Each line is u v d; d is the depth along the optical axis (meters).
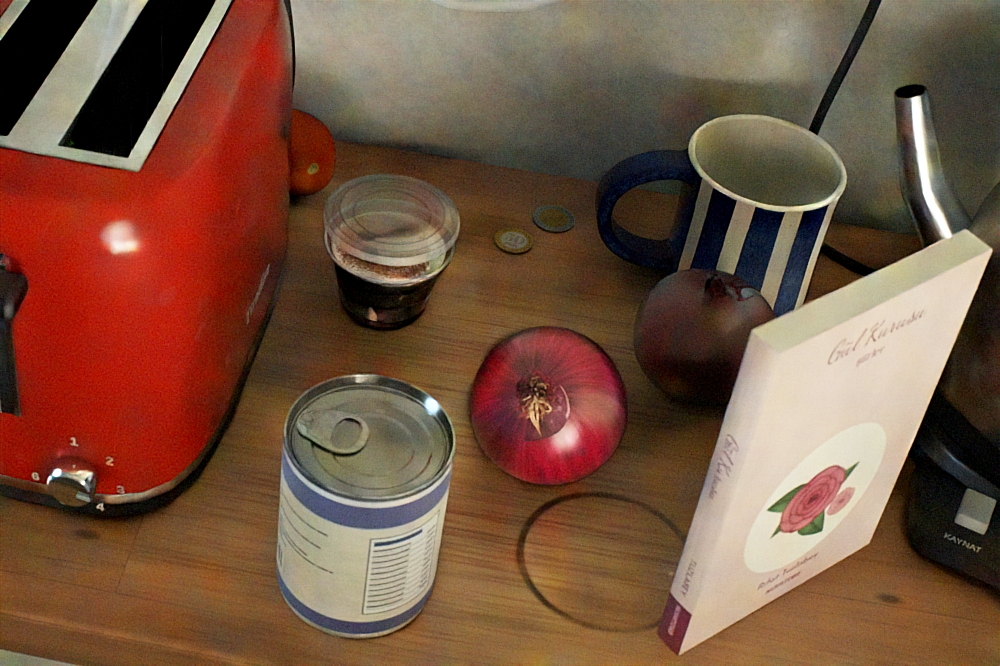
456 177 1.021
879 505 0.783
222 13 0.794
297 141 0.961
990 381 0.795
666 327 0.846
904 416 0.733
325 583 0.722
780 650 0.755
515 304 0.932
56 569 0.767
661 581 0.783
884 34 0.937
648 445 0.853
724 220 0.892
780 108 0.983
